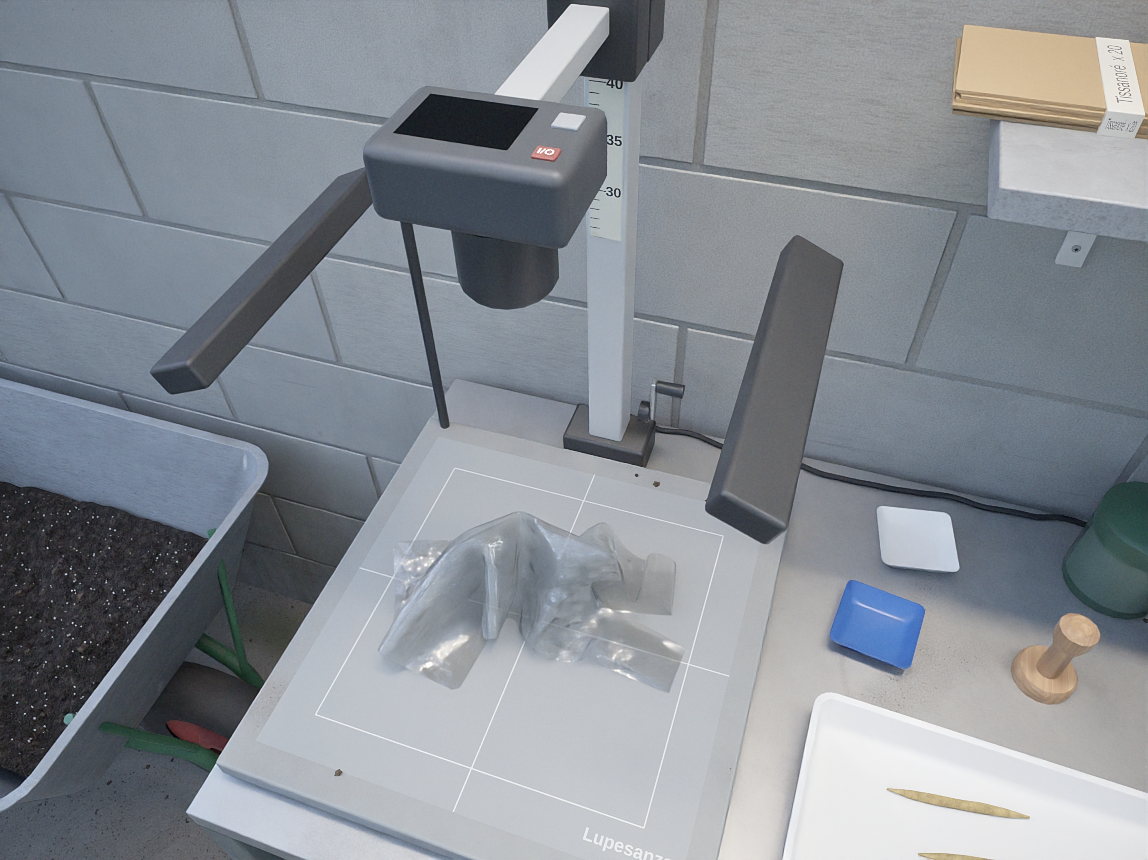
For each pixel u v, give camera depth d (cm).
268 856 87.1
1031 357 87.3
